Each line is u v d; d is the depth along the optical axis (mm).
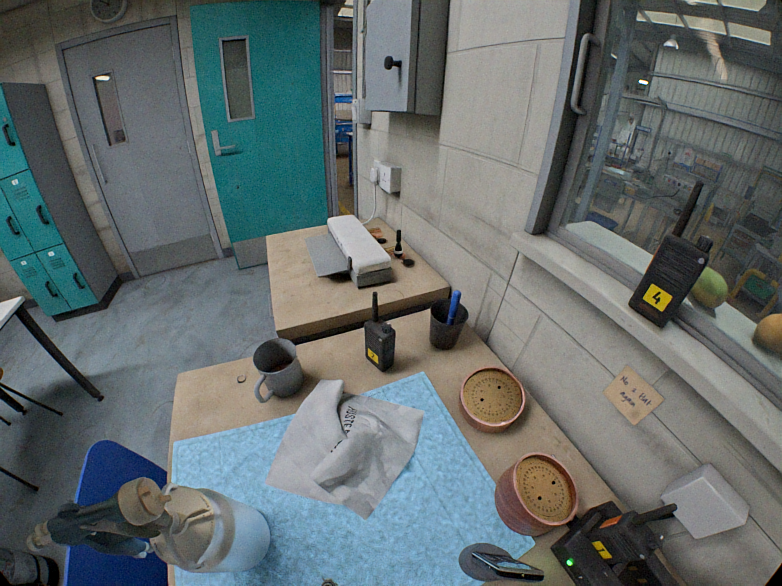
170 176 1699
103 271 1626
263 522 270
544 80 323
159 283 1921
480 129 486
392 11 473
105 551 113
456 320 604
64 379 1034
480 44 404
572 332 398
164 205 1790
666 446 244
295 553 258
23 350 1103
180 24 1131
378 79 632
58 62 829
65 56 840
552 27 271
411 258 832
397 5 449
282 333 574
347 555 263
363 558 261
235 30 1159
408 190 832
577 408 400
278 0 1145
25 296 1404
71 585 114
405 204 874
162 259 2005
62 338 1281
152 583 219
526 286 481
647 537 171
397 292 690
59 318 1401
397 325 648
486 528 291
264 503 309
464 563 242
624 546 183
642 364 284
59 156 1106
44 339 713
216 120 1439
